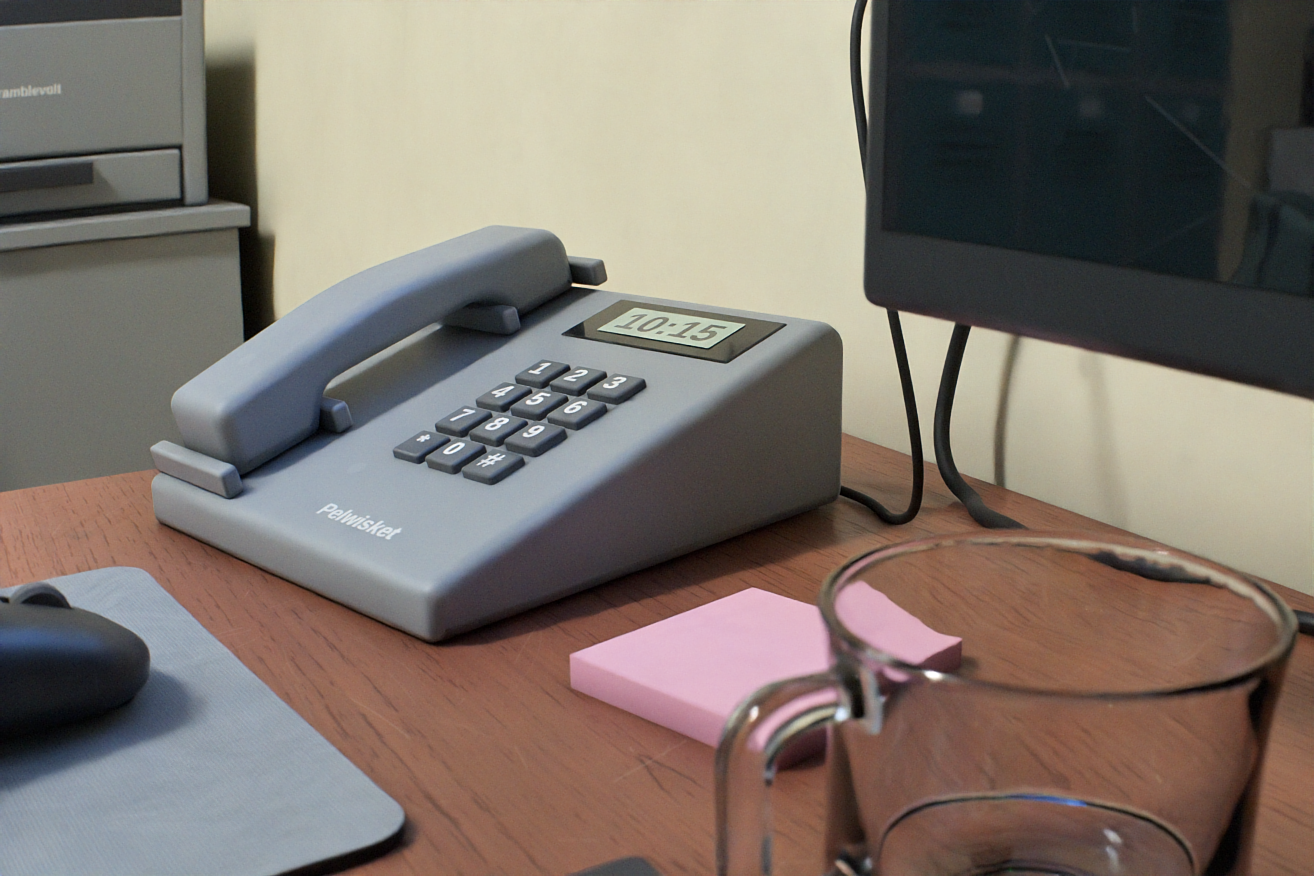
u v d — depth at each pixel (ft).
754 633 1.362
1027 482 1.980
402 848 1.017
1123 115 0.912
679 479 1.614
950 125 1.036
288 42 4.593
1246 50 0.829
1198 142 0.870
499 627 1.445
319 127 4.381
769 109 2.346
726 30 2.416
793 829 1.070
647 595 1.548
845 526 1.804
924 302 1.093
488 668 1.344
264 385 1.653
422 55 3.575
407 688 1.291
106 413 4.748
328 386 1.874
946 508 1.890
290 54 4.584
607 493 1.528
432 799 1.091
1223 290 0.877
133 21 4.576
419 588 1.377
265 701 1.217
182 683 1.243
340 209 4.285
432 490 1.548
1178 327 0.910
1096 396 1.849
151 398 4.838
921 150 1.064
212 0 5.499
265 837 0.992
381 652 1.370
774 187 2.367
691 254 2.611
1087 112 0.935
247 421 1.638
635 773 1.150
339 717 1.225
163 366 4.838
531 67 3.053
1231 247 0.865
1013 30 0.972
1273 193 0.834
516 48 3.104
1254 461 1.655
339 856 0.980
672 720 1.227
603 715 1.254
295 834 1.000
